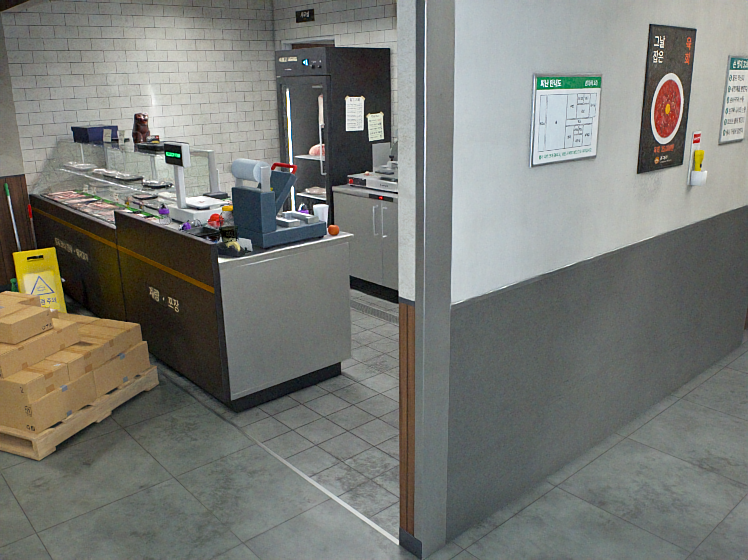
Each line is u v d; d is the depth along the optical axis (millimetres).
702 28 3046
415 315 2197
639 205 2981
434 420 2316
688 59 2996
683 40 2929
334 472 3012
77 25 5595
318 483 2931
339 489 2886
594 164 2659
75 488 2910
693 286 3583
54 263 4699
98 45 5744
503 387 2559
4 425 3206
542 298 2609
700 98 3176
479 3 2035
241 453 3178
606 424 3225
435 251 2135
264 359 3574
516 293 2485
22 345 3208
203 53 6399
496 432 2594
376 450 3186
